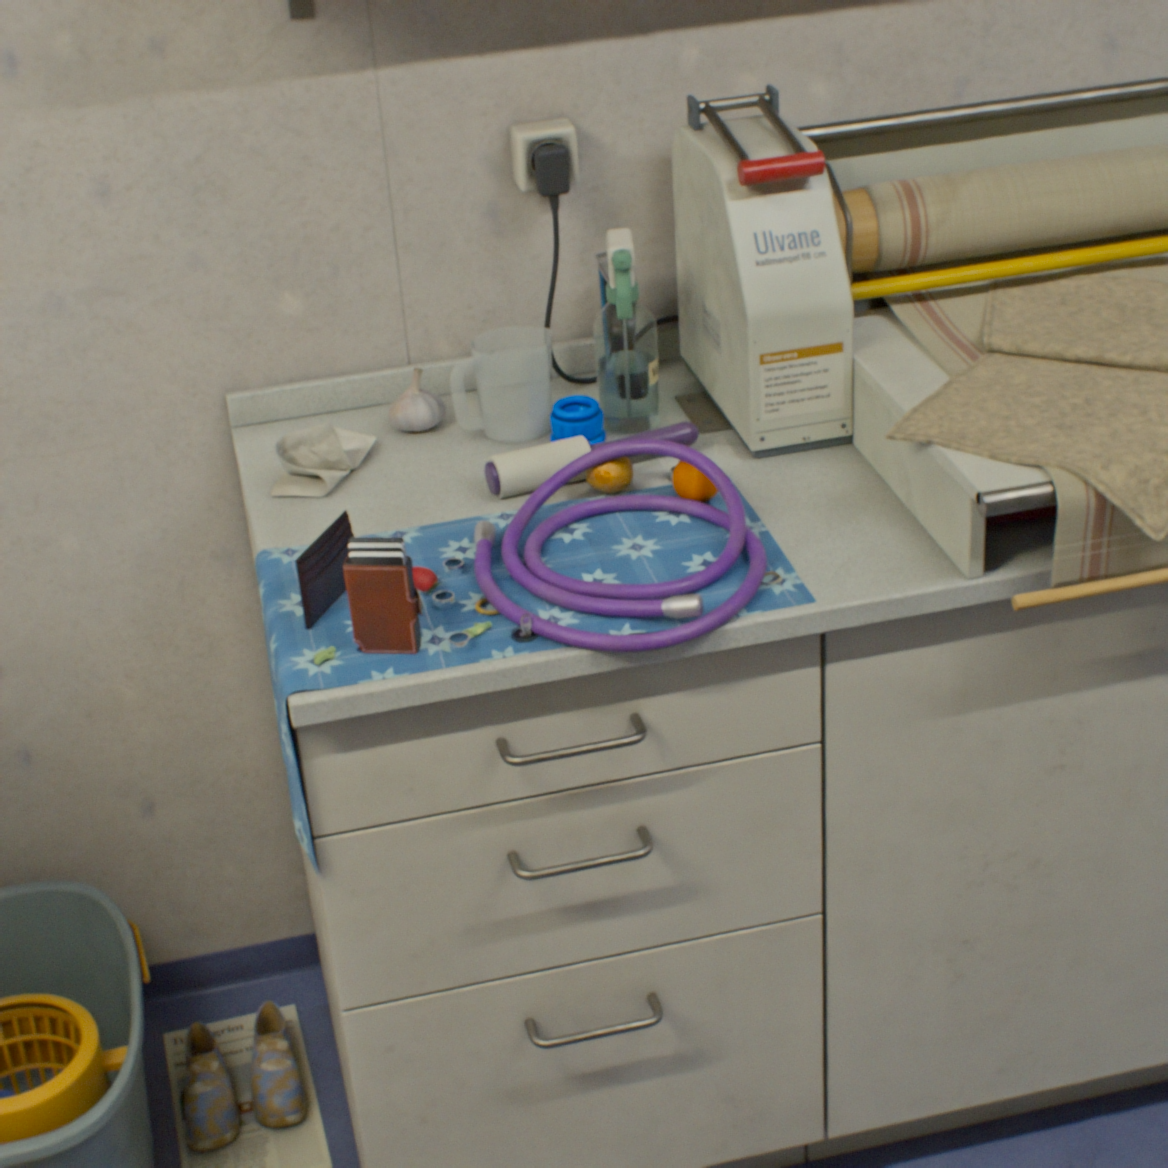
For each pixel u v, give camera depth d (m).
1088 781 2.073
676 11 2.197
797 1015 2.134
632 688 1.888
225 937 2.642
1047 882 2.126
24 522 2.303
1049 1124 2.369
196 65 2.107
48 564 2.335
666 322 2.346
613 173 2.268
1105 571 1.869
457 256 2.272
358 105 2.166
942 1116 2.359
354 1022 2.000
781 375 2.090
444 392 2.329
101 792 2.495
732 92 2.255
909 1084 2.221
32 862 2.520
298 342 2.277
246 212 2.193
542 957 2.016
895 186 2.179
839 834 2.030
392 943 1.965
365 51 2.140
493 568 1.966
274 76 2.131
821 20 2.240
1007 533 1.964
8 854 2.506
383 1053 2.028
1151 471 1.831
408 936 1.965
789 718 1.947
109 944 2.441
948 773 2.025
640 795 1.949
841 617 1.873
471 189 2.239
